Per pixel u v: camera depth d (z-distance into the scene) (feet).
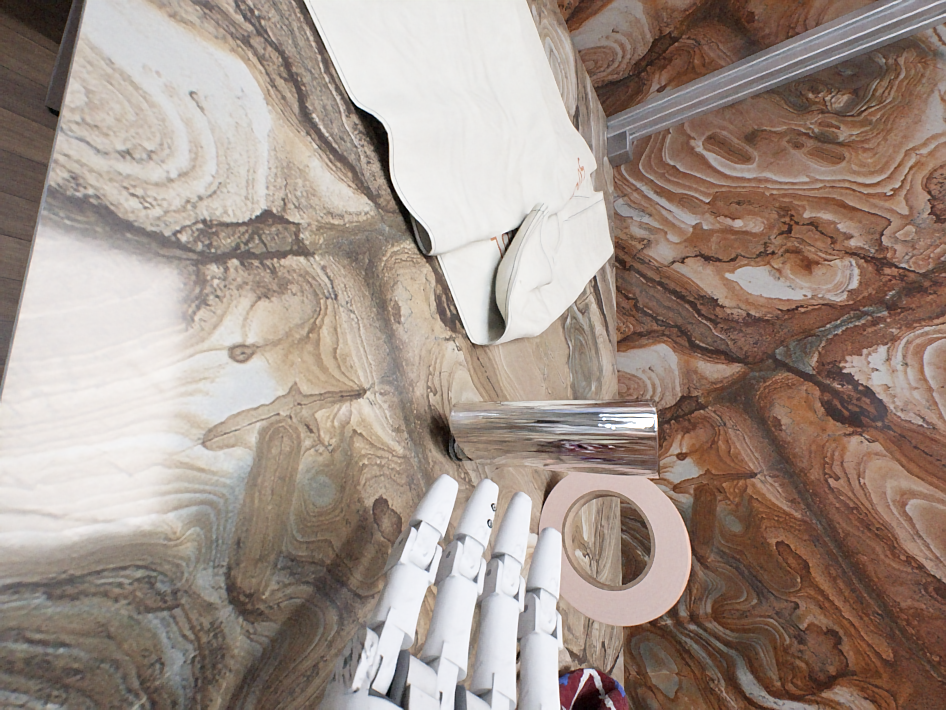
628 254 2.182
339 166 0.657
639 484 1.103
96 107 0.404
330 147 0.644
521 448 0.705
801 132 1.777
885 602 1.425
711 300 1.902
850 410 1.552
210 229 0.487
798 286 1.706
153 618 0.420
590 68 1.931
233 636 0.483
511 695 0.366
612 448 0.625
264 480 0.525
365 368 0.679
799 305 1.694
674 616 1.812
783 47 1.756
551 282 1.263
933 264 1.471
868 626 1.442
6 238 1.963
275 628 0.526
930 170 1.510
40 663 0.351
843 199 1.655
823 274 1.660
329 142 0.643
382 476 0.698
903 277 1.514
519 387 1.158
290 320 0.569
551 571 0.516
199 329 0.471
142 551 0.415
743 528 1.704
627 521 1.992
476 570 0.450
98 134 0.404
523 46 1.152
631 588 1.002
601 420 0.608
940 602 1.349
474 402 0.738
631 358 2.093
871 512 1.478
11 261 1.973
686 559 0.965
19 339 0.352
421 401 0.795
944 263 1.454
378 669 0.308
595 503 1.690
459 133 0.891
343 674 0.300
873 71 1.654
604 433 0.609
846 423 1.553
